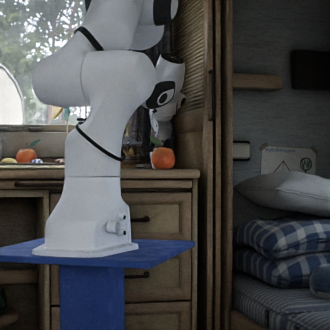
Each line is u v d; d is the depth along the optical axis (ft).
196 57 6.946
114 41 4.731
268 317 5.819
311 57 8.249
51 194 6.167
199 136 6.838
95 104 4.423
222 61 6.619
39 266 6.902
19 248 4.517
